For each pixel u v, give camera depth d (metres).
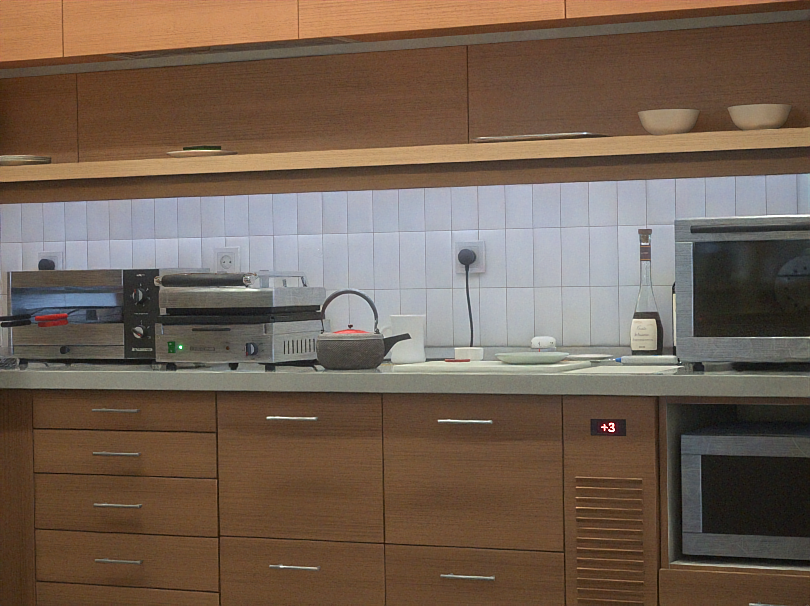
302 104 5.080
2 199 5.208
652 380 4.025
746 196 4.582
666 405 4.055
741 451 4.035
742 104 4.580
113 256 5.343
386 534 4.317
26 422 4.726
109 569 4.632
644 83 4.682
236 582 4.483
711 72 4.611
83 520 4.661
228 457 4.486
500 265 4.853
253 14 4.752
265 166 4.848
